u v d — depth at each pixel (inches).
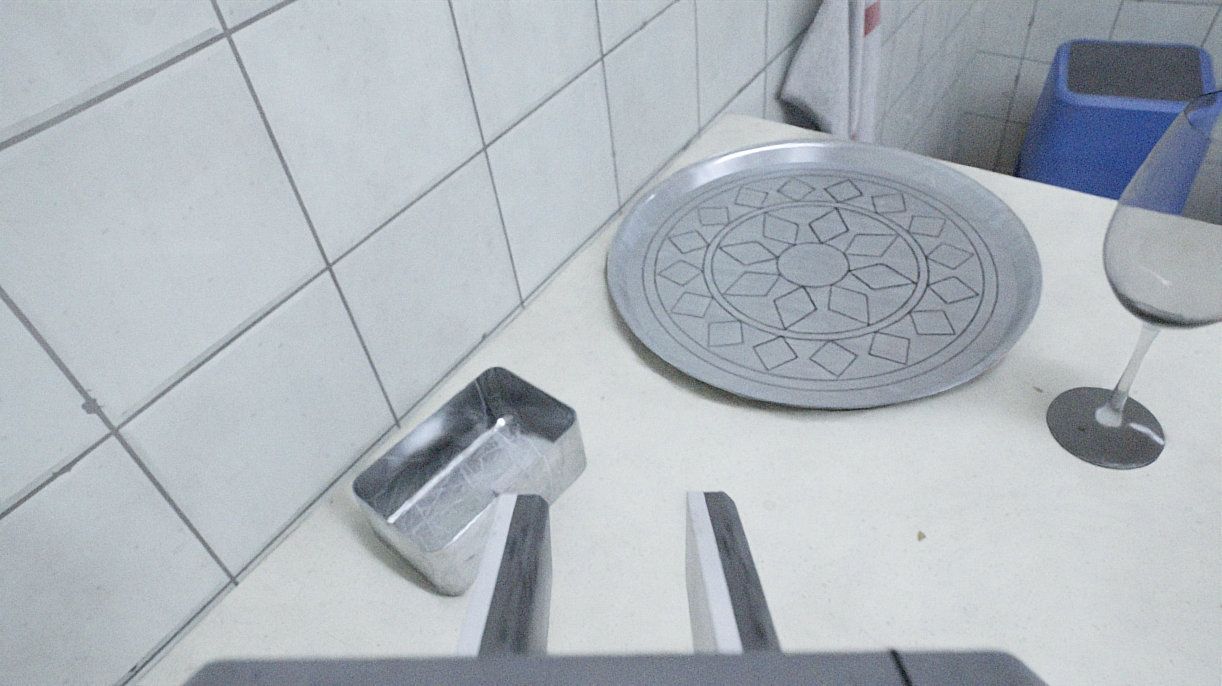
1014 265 26.30
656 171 32.44
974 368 22.77
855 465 21.79
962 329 24.64
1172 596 18.47
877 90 52.43
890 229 28.28
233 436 19.79
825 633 18.68
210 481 19.67
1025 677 3.57
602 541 20.94
